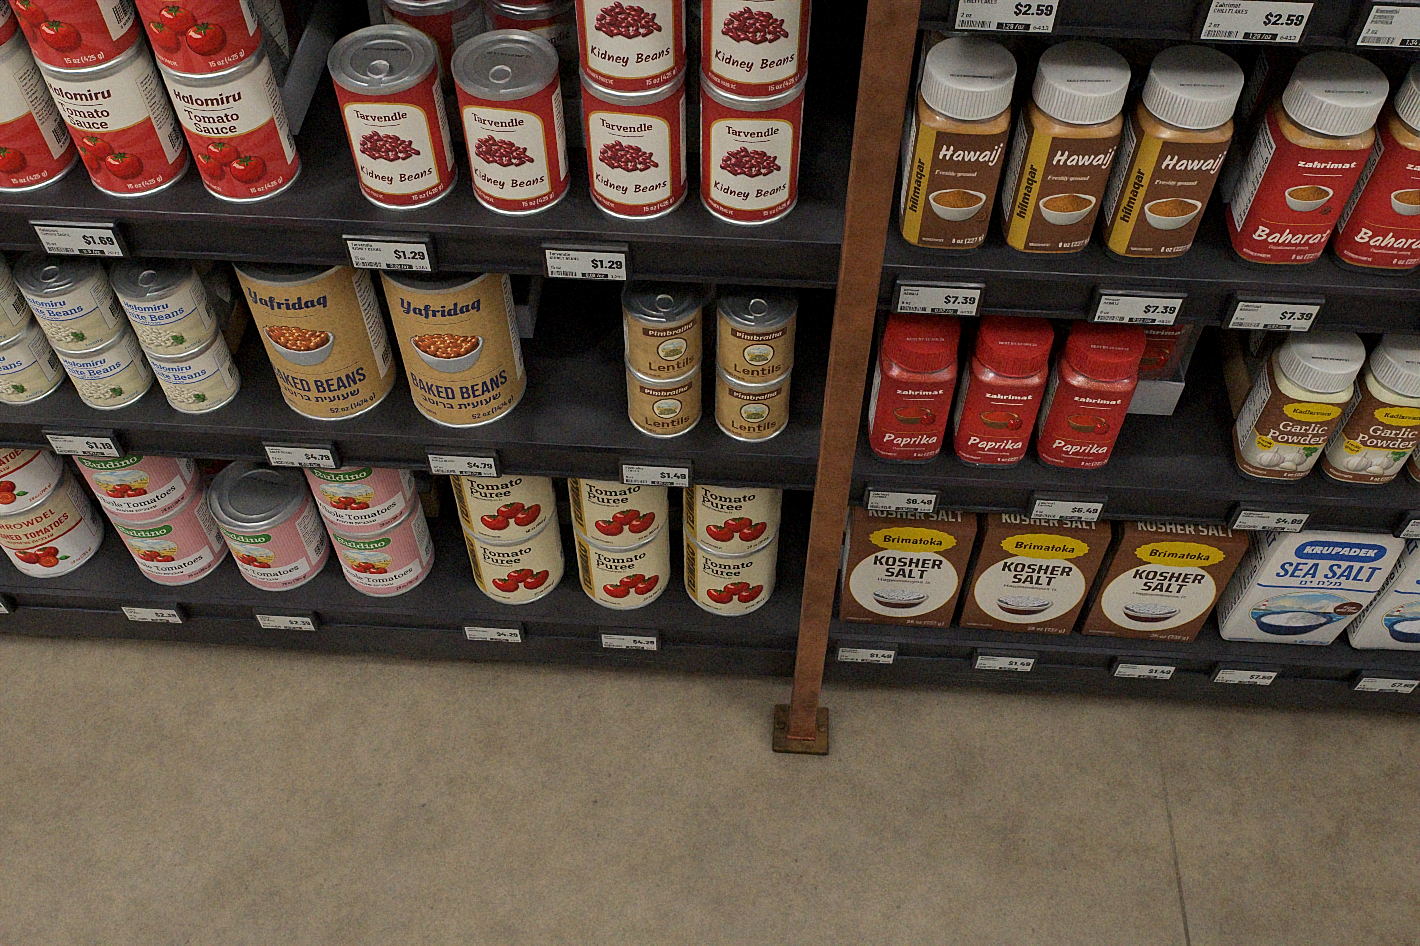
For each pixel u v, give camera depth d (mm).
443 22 985
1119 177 974
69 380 1254
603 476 1232
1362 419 1143
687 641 1473
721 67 901
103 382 1203
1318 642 1426
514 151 961
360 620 1481
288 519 1395
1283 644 1438
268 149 992
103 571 1488
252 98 956
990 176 953
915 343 1110
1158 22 826
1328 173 929
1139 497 1207
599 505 1308
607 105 927
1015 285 1012
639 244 997
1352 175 932
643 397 1176
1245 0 799
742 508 1297
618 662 1515
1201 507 1219
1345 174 930
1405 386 1103
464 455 1208
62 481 1418
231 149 977
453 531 1522
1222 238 1027
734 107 920
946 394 1146
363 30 966
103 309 1155
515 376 1213
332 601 1466
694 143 1048
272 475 1426
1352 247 989
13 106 972
